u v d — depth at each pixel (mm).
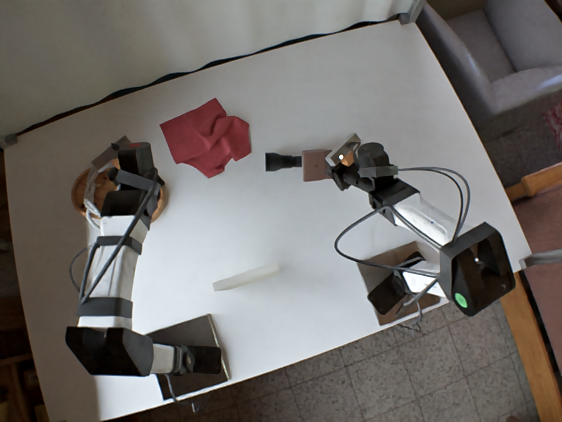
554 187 1056
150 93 1020
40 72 816
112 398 814
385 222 927
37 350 838
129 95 1019
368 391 1580
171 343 837
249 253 906
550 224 1111
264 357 844
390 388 1583
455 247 472
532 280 1336
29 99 890
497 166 1858
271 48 1266
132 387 822
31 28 675
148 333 842
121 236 491
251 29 948
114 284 456
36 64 785
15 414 846
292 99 1014
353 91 1022
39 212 930
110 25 765
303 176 939
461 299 499
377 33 1077
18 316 1269
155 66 979
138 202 523
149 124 994
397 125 996
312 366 1610
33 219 925
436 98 1020
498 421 1533
